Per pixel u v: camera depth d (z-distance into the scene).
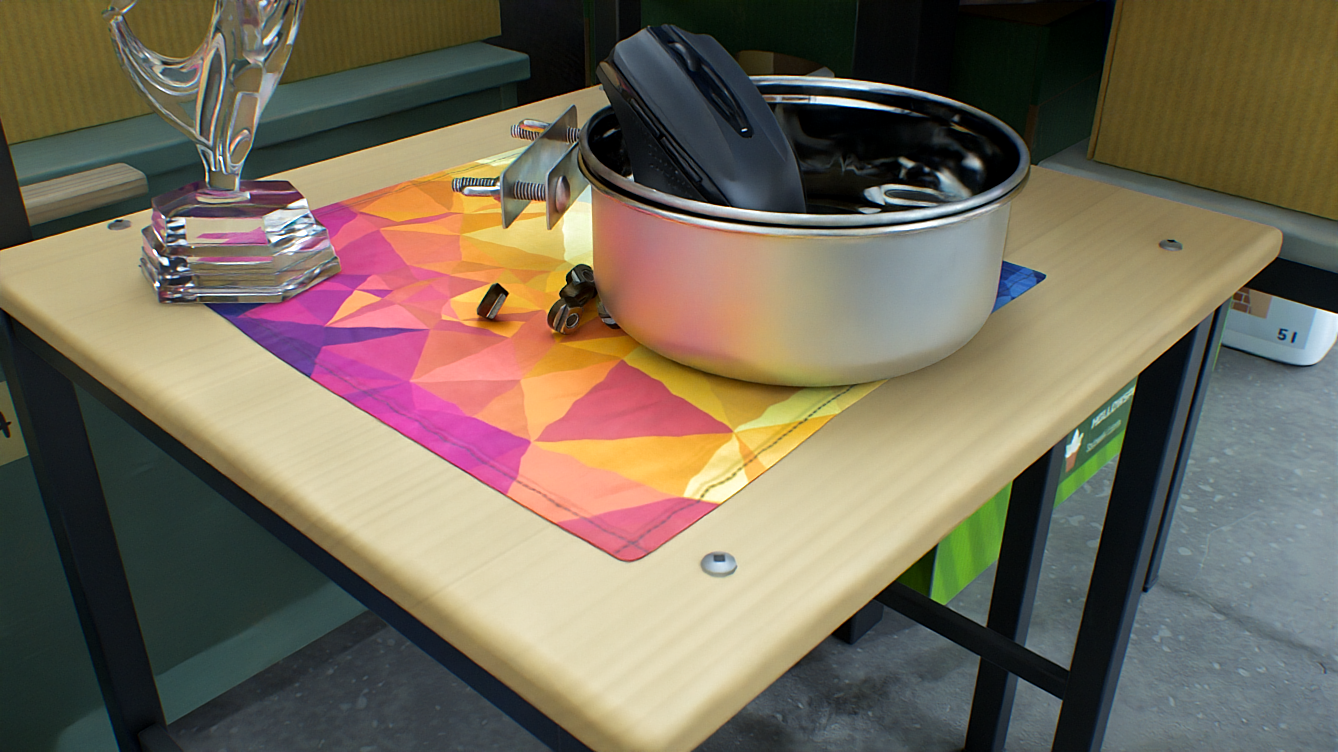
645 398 0.394
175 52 0.725
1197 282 0.481
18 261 0.486
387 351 0.421
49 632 0.745
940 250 0.375
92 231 0.515
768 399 0.394
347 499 0.344
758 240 0.364
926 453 0.368
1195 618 0.995
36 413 0.541
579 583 0.312
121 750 0.658
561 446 0.368
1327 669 0.944
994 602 0.789
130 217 0.529
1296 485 1.168
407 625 0.353
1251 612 1.003
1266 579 1.041
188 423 0.384
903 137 0.482
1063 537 1.091
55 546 0.728
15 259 0.488
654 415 0.385
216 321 0.441
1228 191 0.596
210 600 0.829
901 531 0.335
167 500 0.776
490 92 0.861
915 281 0.376
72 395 0.550
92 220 0.677
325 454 0.364
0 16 0.647
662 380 0.405
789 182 0.435
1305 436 1.248
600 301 0.437
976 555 1.019
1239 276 0.500
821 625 0.309
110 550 0.593
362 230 0.517
